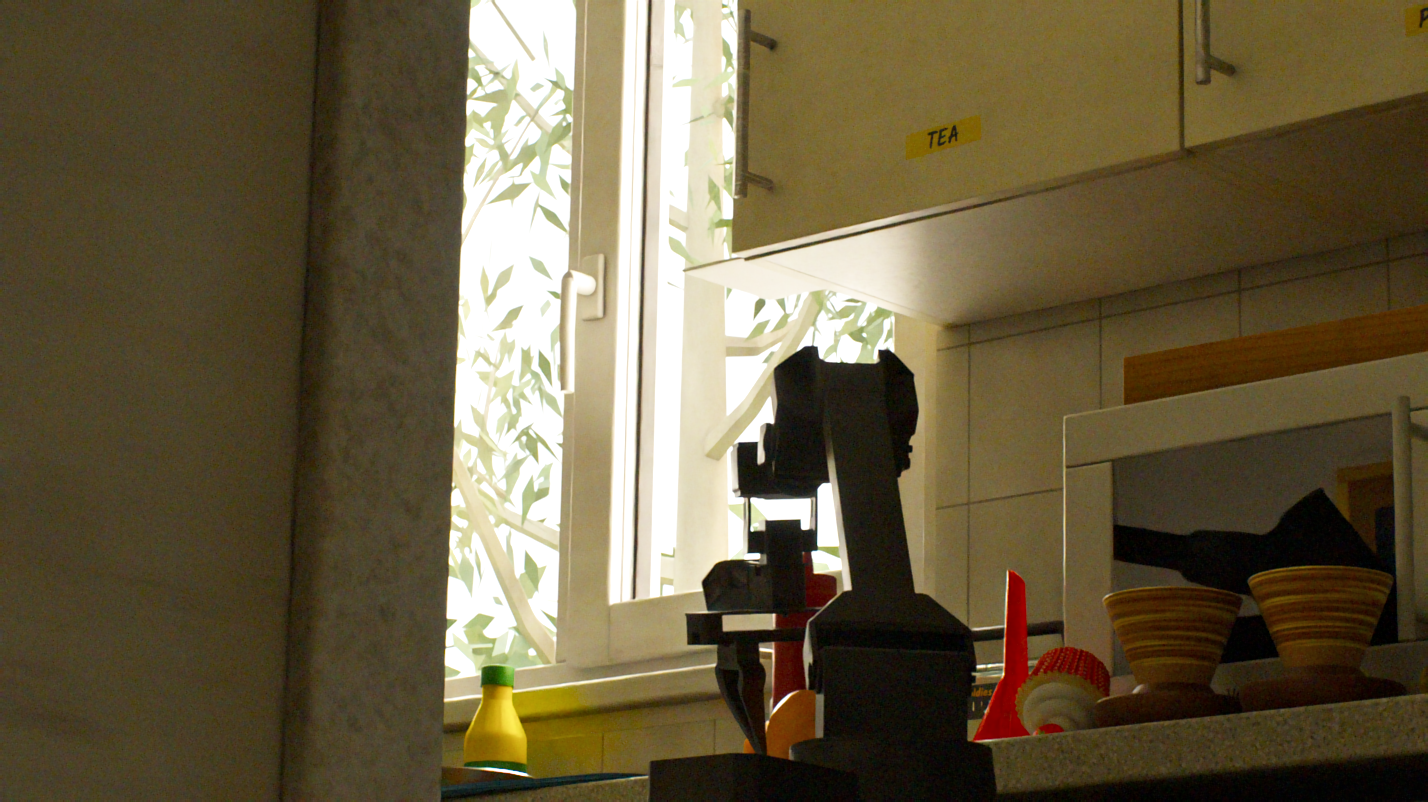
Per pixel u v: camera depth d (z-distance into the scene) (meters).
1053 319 3.261
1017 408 3.270
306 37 1.108
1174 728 2.363
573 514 3.752
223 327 1.066
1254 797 2.443
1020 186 2.922
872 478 2.310
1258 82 2.778
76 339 1.024
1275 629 2.381
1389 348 2.521
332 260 1.086
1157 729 2.372
